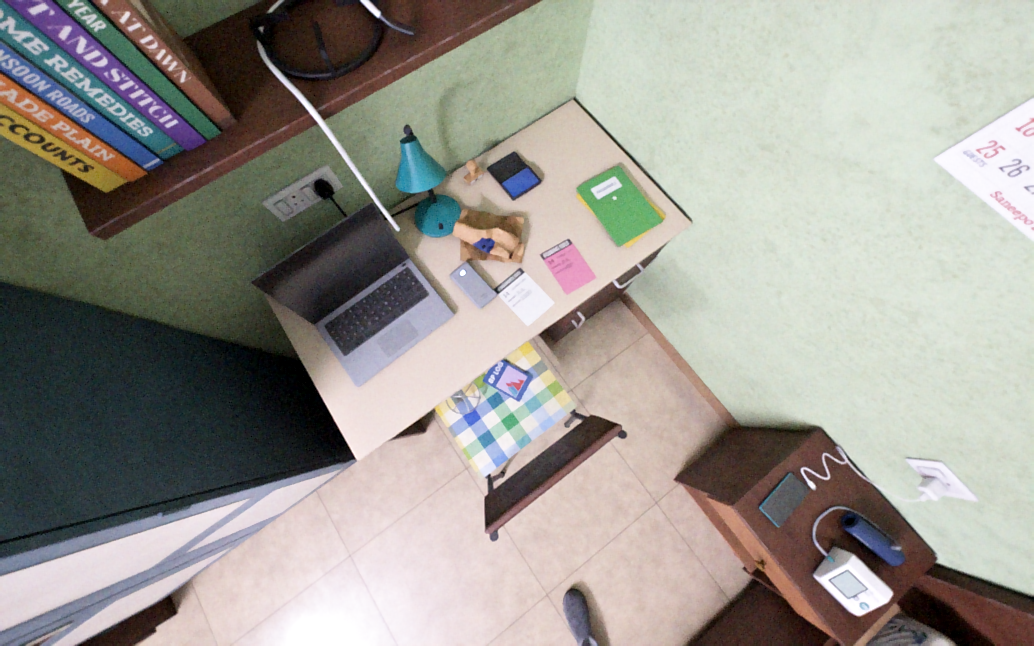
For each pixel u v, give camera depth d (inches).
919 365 30.79
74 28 13.33
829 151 27.21
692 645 56.03
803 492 42.43
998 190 21.07
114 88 15.26
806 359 40.78
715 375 58.64
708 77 31.59
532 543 59.98
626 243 41.38
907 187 24.61
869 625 39.27
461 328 39.30
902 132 23.23
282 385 50.26
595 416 38.71
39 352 24.35
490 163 44.75
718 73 30.69
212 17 21.00
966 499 34.34
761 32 26.45
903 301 28.94
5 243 23.79
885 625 42.81
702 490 50.89
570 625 55.28
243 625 57.49
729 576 58.38
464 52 32.71
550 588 58.26
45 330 25.62
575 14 36.80
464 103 37.52
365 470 63.28
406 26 20.20
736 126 32.03
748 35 27.24
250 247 36.02
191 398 33.88
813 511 42.24
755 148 31.76
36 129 14.93
